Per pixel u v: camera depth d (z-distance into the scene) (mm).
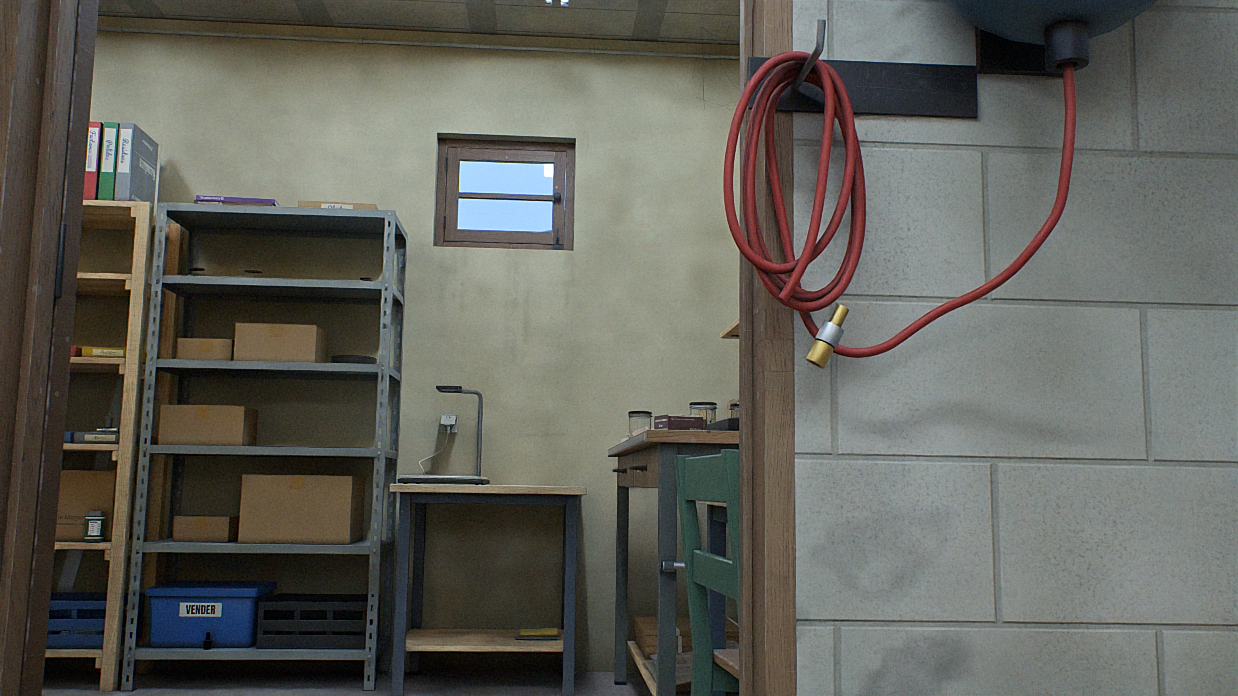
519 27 4545
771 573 1282
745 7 1450
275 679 4065
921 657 1281
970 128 1370
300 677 4112
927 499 1306
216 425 4031
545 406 4435
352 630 3934
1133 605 1307
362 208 4190
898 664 1278
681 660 3445
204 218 4267
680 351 4503
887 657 1279
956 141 1367
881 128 1362
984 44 1373
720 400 4488
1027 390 1332
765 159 1347
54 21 1383
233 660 4226
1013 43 1376
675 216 4576
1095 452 1328
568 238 4605
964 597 1294
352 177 4501
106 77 4484
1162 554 1317
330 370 4003
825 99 1275
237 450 3943
